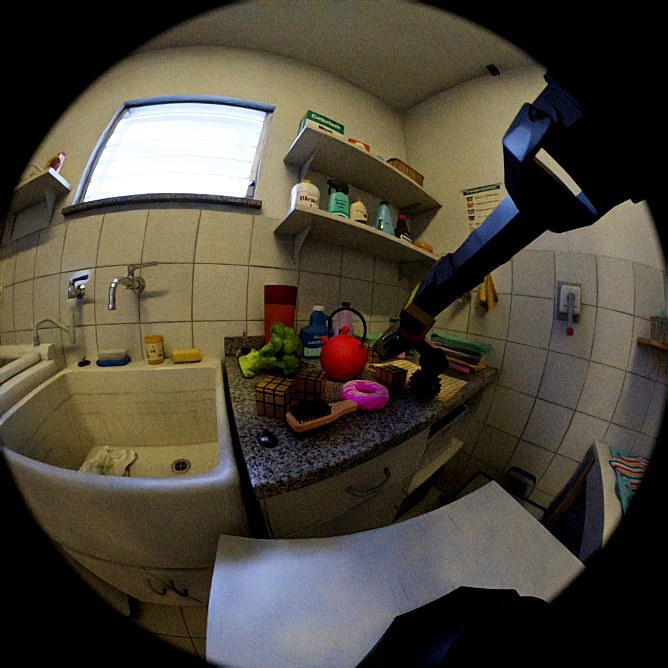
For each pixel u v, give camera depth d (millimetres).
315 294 816
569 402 368
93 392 339
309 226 602
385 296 1022
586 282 301
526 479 456
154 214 439
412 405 395
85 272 331
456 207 773
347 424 325
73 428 242
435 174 824
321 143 511
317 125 535
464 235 771
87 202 246
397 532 184
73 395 280
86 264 327
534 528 99
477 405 733
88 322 369
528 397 538
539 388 499
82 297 338
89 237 309
